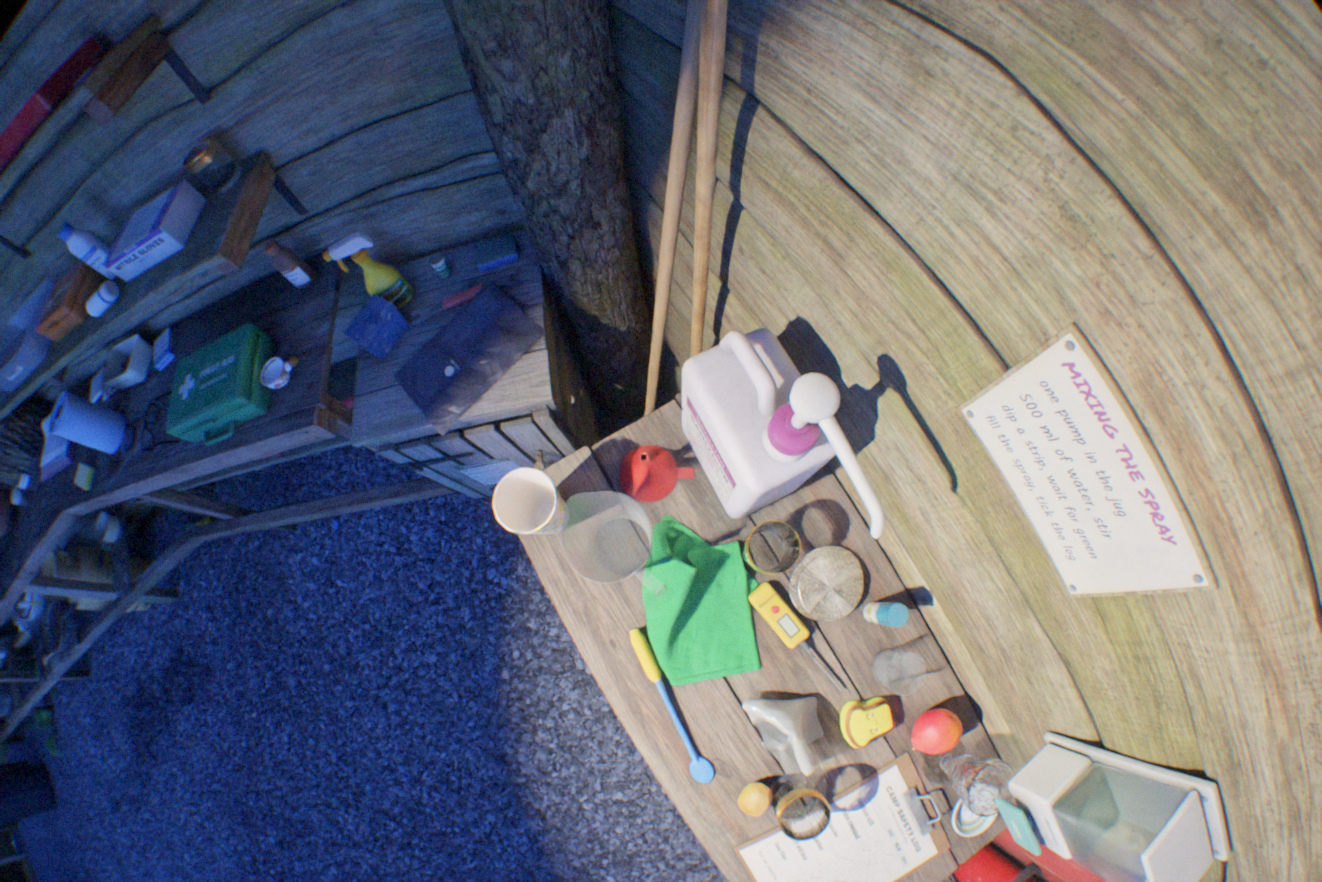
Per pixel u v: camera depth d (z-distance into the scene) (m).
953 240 0.298
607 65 0.513
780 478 0.497
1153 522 0.223
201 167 0.460
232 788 1.258
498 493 0.602
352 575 1.536
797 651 0.658
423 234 0.919
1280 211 0.084
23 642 1.100
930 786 0.585
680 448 0.748
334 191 0.720
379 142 0.659
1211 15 0.062
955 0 0.171
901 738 0.612
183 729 1.325
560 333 1.120
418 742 1.384
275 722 1.364
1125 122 0.136
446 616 1.496
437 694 1.415
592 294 0.958
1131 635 0.279
